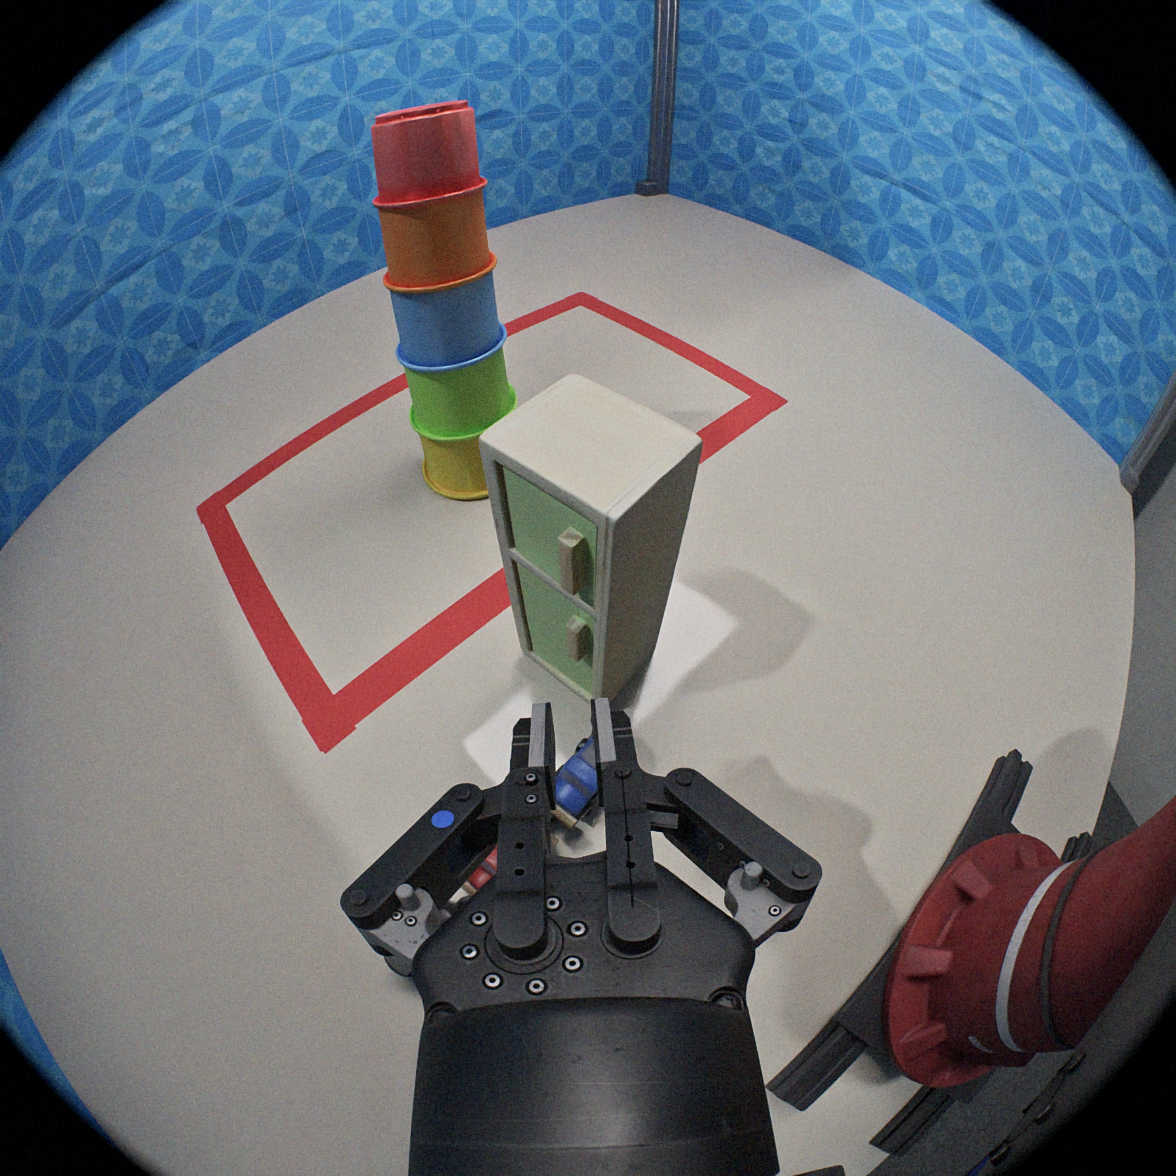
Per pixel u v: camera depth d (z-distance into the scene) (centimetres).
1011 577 44.5
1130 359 45.2
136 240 42.0
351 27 36.4
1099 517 50.9
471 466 45.7
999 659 39.4
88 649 39.2
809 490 49.7
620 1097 5.5
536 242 83.6
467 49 52.2
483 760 36.0
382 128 21.6
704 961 10.0
